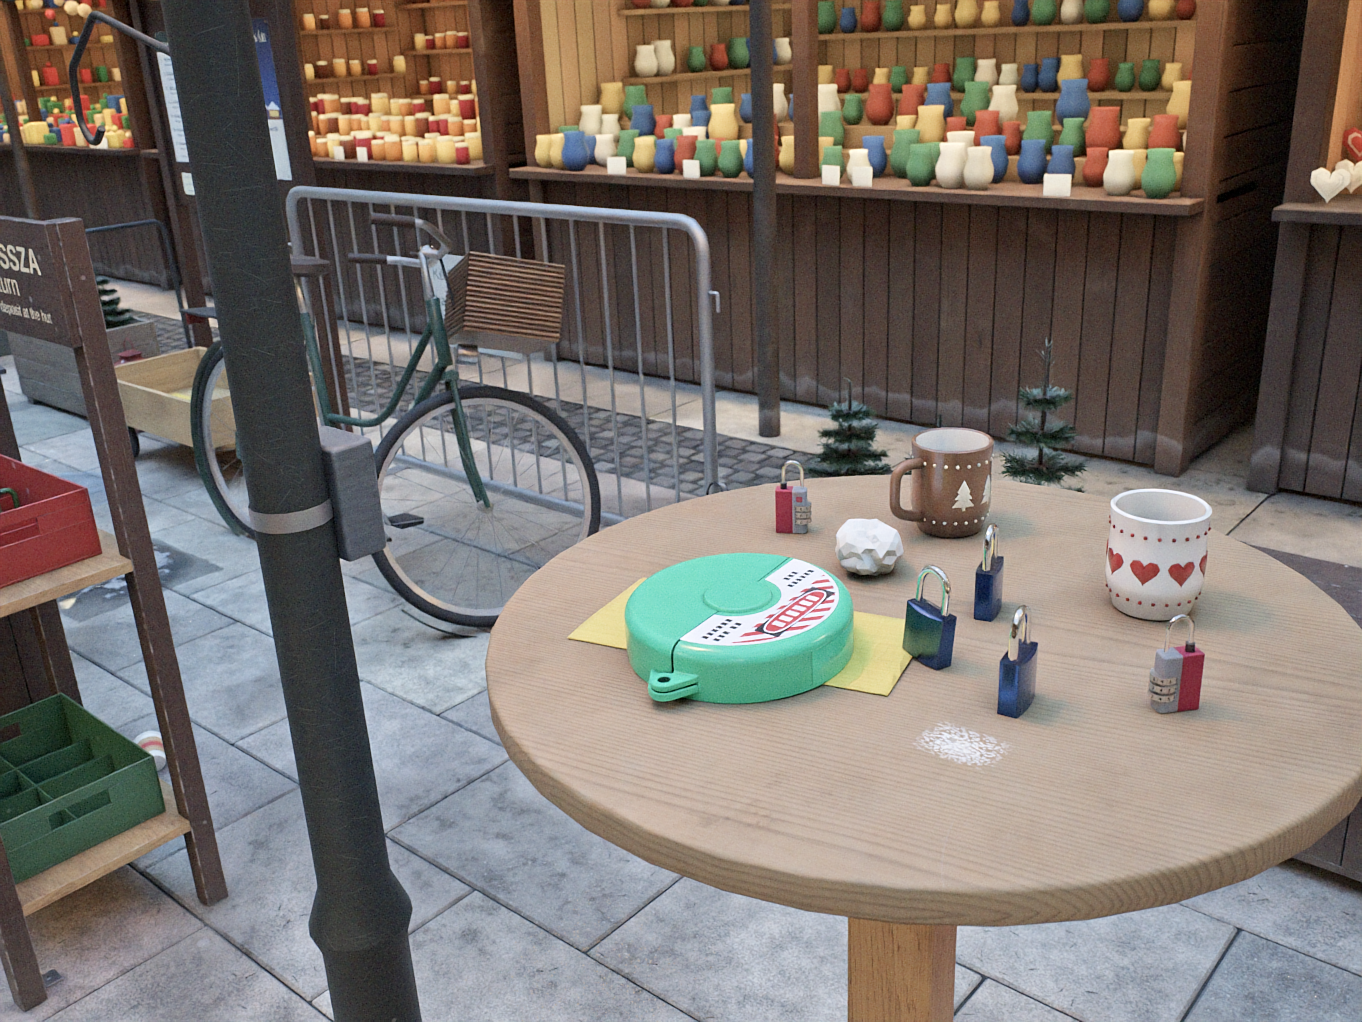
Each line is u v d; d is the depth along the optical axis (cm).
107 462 212.3
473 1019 214.1
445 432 531.3
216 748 300.6
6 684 268.3
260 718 313.0
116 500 214.6
